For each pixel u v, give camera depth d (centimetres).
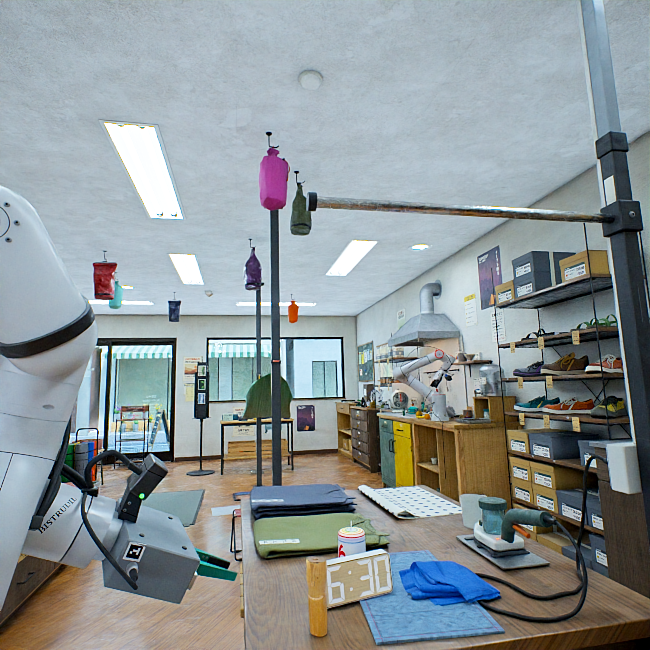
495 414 348.3
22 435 45.3
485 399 372.8
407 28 168.5
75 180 280.7
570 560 88.3
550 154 264.6
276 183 225.3
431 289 489.1
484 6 159.6
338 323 833.2
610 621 65.6
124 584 46.7
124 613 234.5
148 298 637.3
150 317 769.2
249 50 177.2
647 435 65.1
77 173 271.9
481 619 66.4
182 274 525.6
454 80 198.0
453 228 385.6
